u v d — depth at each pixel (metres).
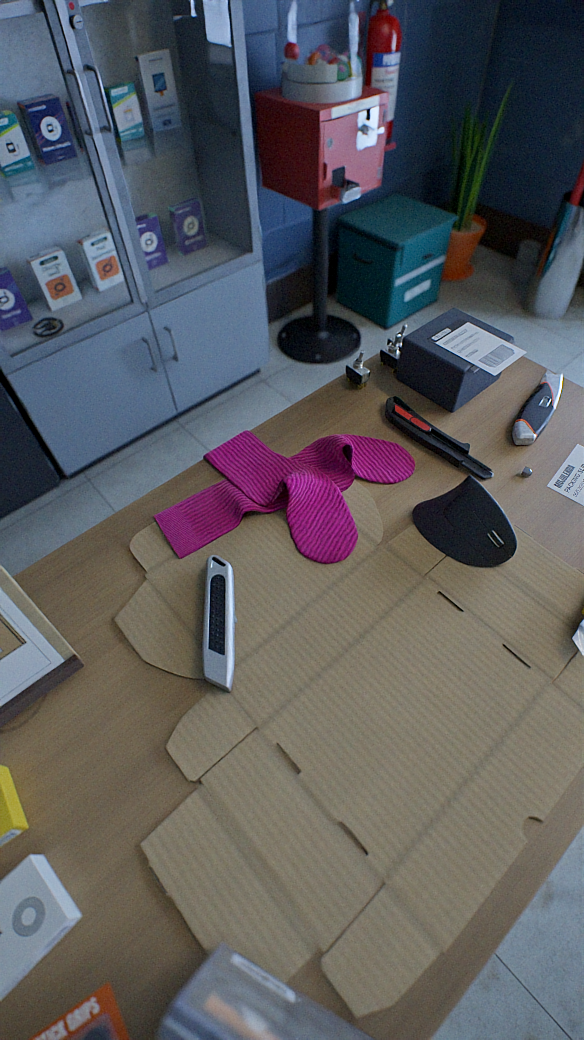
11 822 0.390
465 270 2.440
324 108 1.349
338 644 0.497
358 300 2.230
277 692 0.470
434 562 0.551
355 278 2.167
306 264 2.179
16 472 1.481
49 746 0.448
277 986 0.325
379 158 1.583
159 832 0.403
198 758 0.437
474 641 0.495
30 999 0.342
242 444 0.666
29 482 1.534
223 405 1.926
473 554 0.540
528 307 2.254
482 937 0.359
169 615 0.521
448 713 0.454
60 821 0.411
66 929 0.361
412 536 0.573
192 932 0.365
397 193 2.178
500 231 2.543
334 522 0.583
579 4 1.787
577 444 0.658
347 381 0.747
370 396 0.725
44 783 0.429
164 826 0.406
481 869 0.382
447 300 2.342
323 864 0.387
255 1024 0.242
